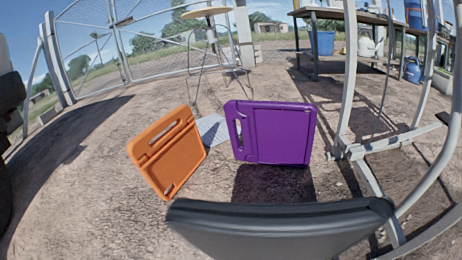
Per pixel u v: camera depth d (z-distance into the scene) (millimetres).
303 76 1524
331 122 787
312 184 496
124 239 361
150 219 439
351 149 406
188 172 598
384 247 231
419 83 1171
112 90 2508
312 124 448
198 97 1345
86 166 702
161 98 1489
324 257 185
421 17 828
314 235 119
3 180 274
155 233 393
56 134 1221
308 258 187
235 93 1306
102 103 1840
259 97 1176
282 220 132
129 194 534
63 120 1631
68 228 347
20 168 686
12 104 412
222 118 959
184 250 346
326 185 479
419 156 444
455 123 136
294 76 1548
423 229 204
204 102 1230
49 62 1904
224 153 702
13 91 408
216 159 675
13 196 383
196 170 631
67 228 346
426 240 94
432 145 457
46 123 1800
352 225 110
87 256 269
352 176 482
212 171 617
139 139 394
